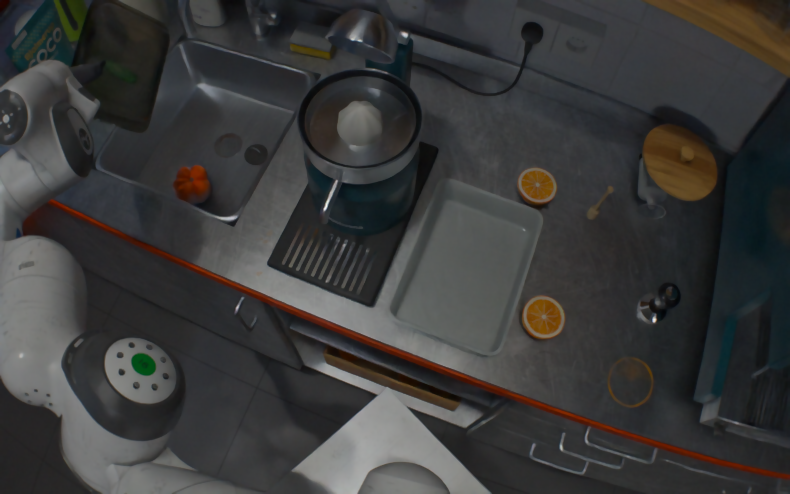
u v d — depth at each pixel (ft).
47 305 1.673
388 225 3.382
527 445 4.707
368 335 3.244
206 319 5.307
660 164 3.184
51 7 3.463
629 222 3.554
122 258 4.492
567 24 3.207
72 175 2.305
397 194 3.103
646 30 3.113
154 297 5.541
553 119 3.874
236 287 3.395
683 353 3.191
